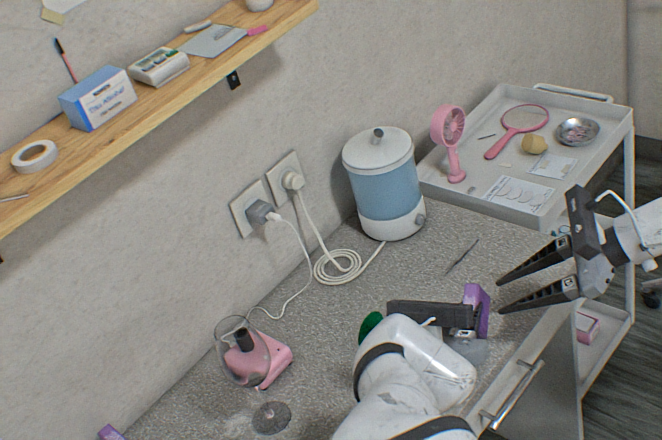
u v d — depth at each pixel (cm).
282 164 154.5
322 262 165.5
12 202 100.7
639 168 285.4
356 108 168.2
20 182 104.2
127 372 140.5
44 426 130.4
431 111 189.4
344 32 158.9
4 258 116.9
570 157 180.8
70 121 112.0
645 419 208.7
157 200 135.2
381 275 158.9
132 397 143.0
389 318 99.5
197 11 130.8
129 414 143.6
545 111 195.1
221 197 146.1
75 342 130.4
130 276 135.3
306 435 133.4
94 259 128.8
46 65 113.7
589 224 114.7
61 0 112.6
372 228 164.7
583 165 177.5
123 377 140.2
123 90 112.4
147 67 115.6
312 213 166.7
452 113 179.0
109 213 128.6
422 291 152.8
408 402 81.6
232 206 147.5
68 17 114.2
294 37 149.0
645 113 276.3
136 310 138.3
